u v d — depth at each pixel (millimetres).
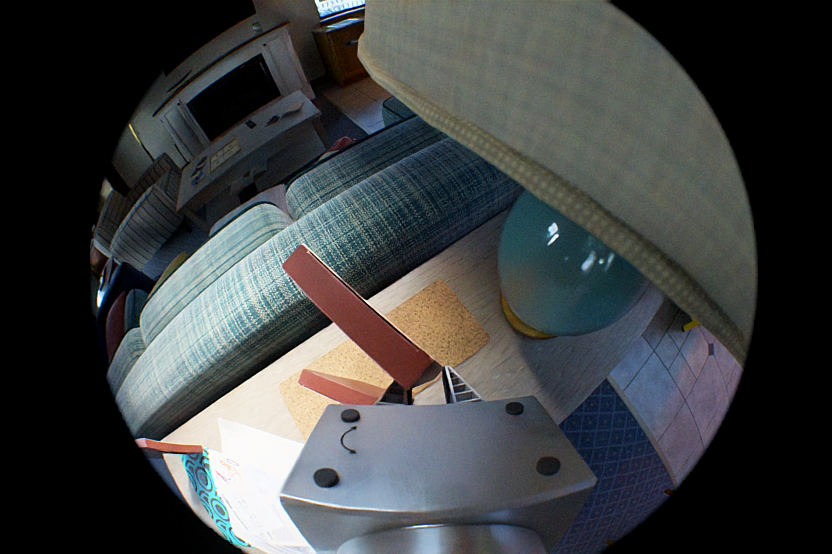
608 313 198
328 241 387
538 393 334
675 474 621
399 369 97
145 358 326
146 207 1197
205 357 336
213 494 271
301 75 2054
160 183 1446
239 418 350
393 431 70
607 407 924
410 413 79
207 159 1362
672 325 1017
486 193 443
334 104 2198
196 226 1719
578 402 319
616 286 176
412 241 420
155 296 381
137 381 303
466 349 370
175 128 1538
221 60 1365
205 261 405
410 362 98
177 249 1647
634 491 680
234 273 379
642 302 366
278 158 1675
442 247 478
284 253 382
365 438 66
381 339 102
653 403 875
